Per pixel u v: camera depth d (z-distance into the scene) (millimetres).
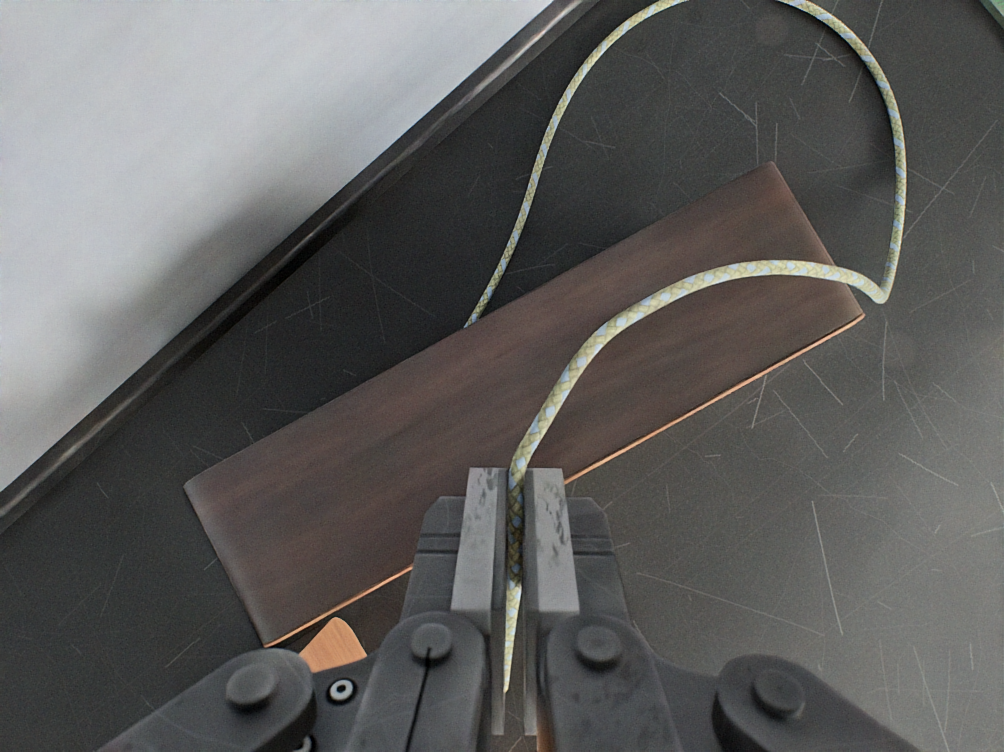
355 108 169
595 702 66
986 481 197
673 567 198
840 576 197
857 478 198
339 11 136
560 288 134
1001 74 204
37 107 103
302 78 144
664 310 133
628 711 65
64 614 203
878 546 197
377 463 133
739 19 208
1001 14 203
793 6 208
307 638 183
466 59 191
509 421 132
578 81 206
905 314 201
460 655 71
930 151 204
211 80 125
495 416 133
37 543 205
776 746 61
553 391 107
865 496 198
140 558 203
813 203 204
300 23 130
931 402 199
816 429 200
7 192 112
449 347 134
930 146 204
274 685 66
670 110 207
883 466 198
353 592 131
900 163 201
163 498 204
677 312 133
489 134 208
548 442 132
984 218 202
